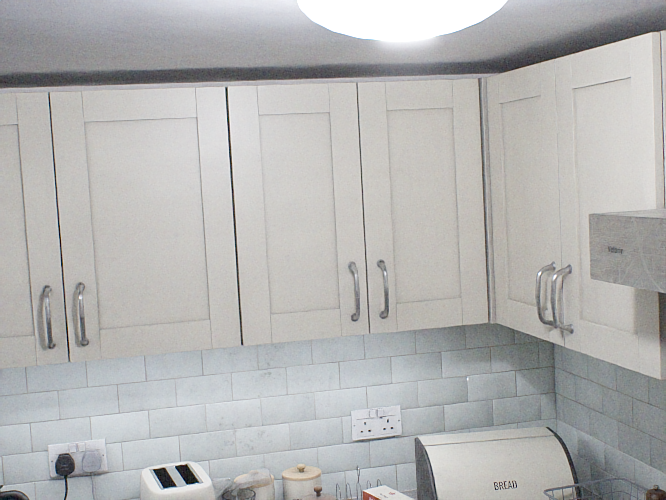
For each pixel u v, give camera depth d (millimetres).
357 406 2718
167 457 2598
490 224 2423
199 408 2610
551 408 2862
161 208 2244
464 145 2403
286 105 2290
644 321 1765
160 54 1946
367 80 2665
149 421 2583
